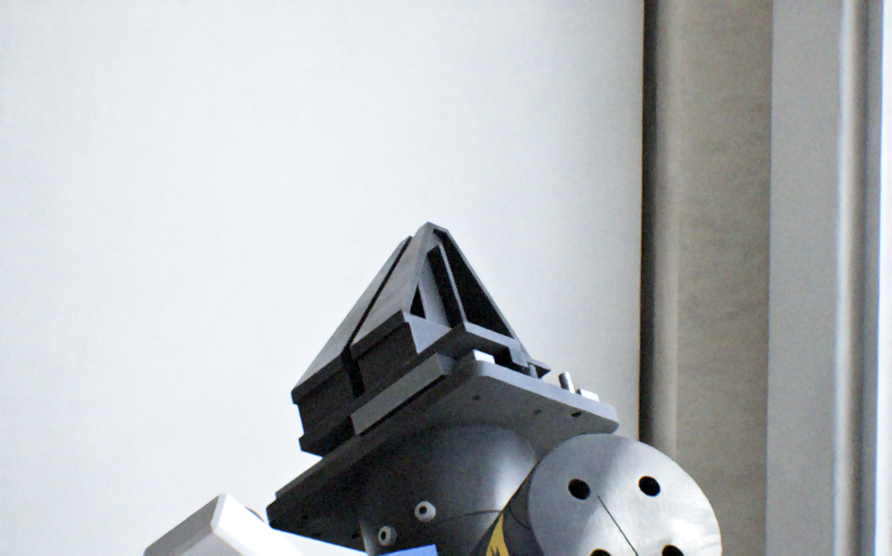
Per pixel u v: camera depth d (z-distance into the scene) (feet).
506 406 2.333
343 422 2.388
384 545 2.320
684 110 3.310
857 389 3.015
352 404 2.381
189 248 3.191
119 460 3.173
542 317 3.332
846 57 2.998
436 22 3.277
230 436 3.213
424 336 2.378
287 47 3.220
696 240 3.321
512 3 3.306
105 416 3.166
